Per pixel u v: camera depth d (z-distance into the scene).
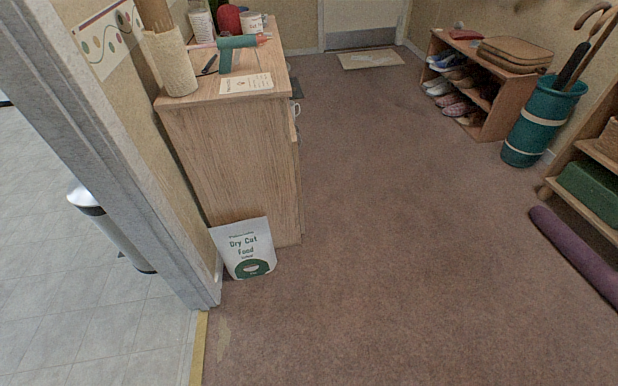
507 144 1.610
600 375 0.907
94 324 1.094
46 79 0.462
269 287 1.172
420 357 0.965
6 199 1.629
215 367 0.971
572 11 1.409
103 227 1.006
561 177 1.315
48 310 1.143
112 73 0.612
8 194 1.659
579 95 1.291
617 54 1.250
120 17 0.676
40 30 0.421
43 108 0.482
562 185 1.316
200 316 1.094
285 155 0.936
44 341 1.057
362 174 1.648
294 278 1.196
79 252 1.340
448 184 1.557
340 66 2.812
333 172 1.671
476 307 1.077
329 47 3.088
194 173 0.932
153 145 0.761
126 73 0.670
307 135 1.963
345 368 0.952
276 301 1.128
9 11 0.395
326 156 1.784
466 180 1.574
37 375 0.978
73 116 0.511
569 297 1.088
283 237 1.255
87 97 0.500
